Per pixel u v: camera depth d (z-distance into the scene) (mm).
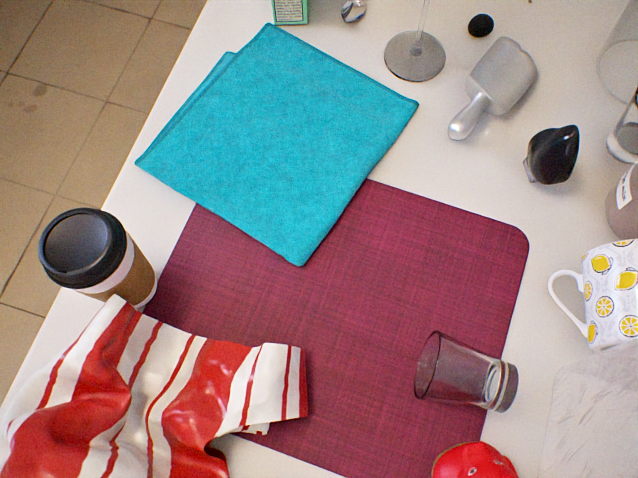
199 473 432
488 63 562
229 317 485
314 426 455
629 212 485
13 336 1229
